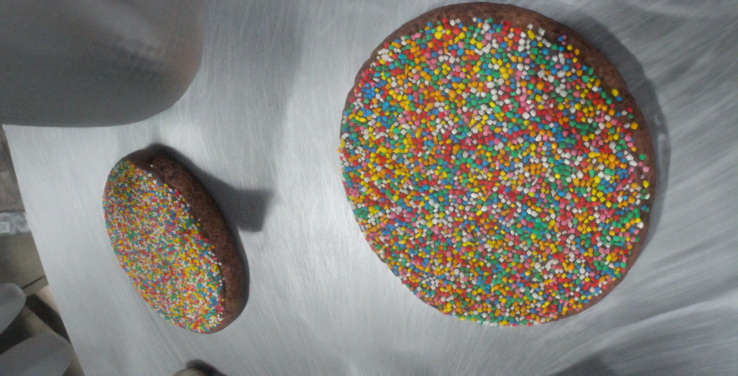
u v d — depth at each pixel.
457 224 0.136
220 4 0.169
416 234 0.145
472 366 0.166
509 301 0.136
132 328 0.297
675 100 0.106
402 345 0.179
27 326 2.829
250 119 0.179
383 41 0.134
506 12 0.114
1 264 1.899
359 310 0.184
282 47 0.161
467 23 0.119
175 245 0.212
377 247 0.153
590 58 0.106
